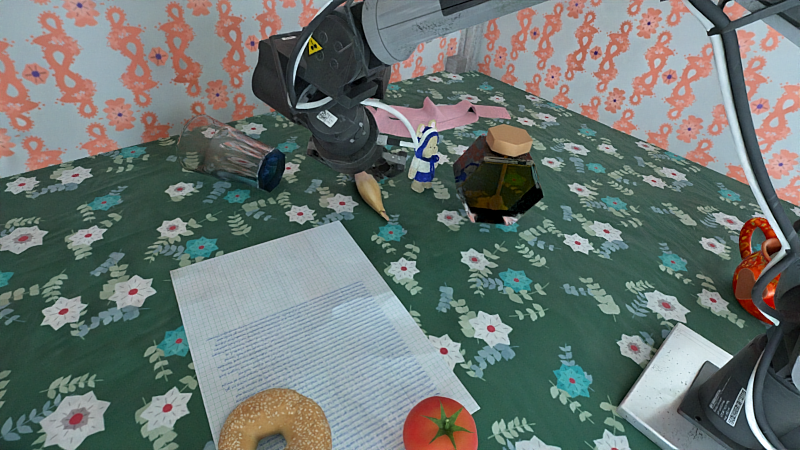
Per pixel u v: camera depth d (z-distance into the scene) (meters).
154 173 0.594
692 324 0.462
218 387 0.357
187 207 0.542
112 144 0.626
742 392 0.325
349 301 0.444
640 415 0.358
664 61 0.754
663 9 0.725
